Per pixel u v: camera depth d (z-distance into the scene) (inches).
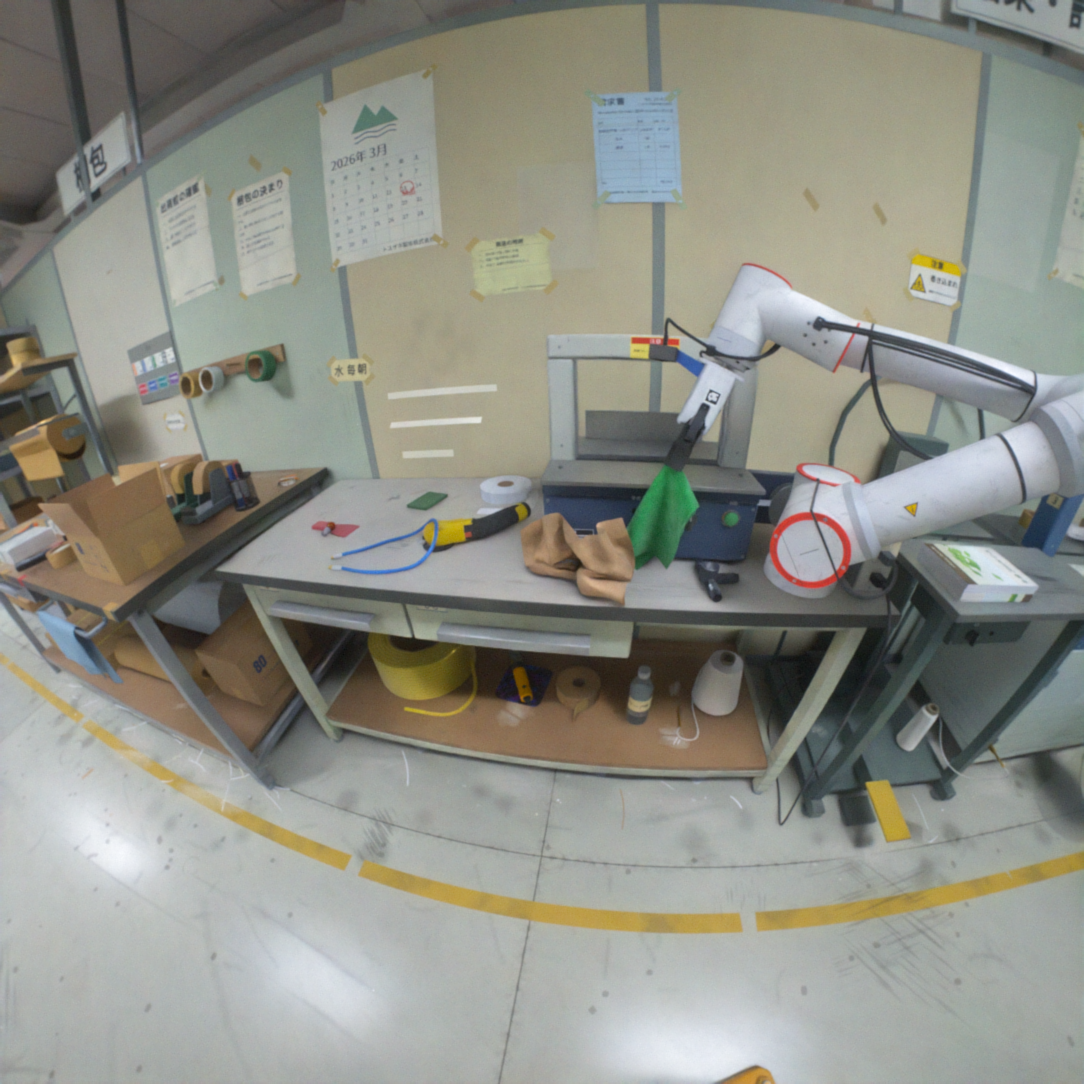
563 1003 22.66
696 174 27.84
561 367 27.52
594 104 25.46
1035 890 19.97
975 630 23.38
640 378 39.46
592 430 36.08
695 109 24.34
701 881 31.43
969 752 29.20
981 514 13.26
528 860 34.90
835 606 24.03
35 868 22.59
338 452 49.26
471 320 38.75
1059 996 12.22
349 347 41.65
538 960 26.07
